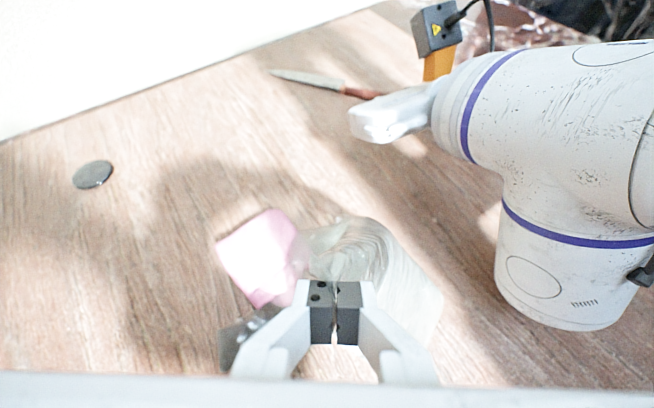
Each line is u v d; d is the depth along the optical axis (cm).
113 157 45.6
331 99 52.1
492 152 19.2
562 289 19.7
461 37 25.2
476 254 35.2
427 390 5.1
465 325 30.9
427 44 24.8
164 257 36.0
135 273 35.0
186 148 46.3
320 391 5.0
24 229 38.8
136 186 42.3
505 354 29.3
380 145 45.6
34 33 49.9
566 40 60.9
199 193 41.3
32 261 36.2
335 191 40.9
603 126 12.7
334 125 48.3
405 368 6.2
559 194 16.0
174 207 40.1
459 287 33.1
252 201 40.3
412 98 27.5
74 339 31.1
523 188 18.1
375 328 7.6
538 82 15.8
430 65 26.5
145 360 29.8
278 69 57.6
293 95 53.0
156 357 29.9
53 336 31.3
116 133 48.6
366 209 39.1
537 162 16.2
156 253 36.4
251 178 42.6
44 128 49.8
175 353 30.1
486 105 18.6
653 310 31.2
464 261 34.8
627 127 11.9
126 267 35.4
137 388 5.1
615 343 29.6
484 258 34.9
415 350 6.7
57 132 49.1
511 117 16.9
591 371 28.3
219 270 34.9
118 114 51.3
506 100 17.3
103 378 5.3
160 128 49.0
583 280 18.4
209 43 68.7
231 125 49.0
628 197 12.7
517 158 17.4
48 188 42.5
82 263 35.9
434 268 34.4
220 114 50.6
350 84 54.3
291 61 59.0
